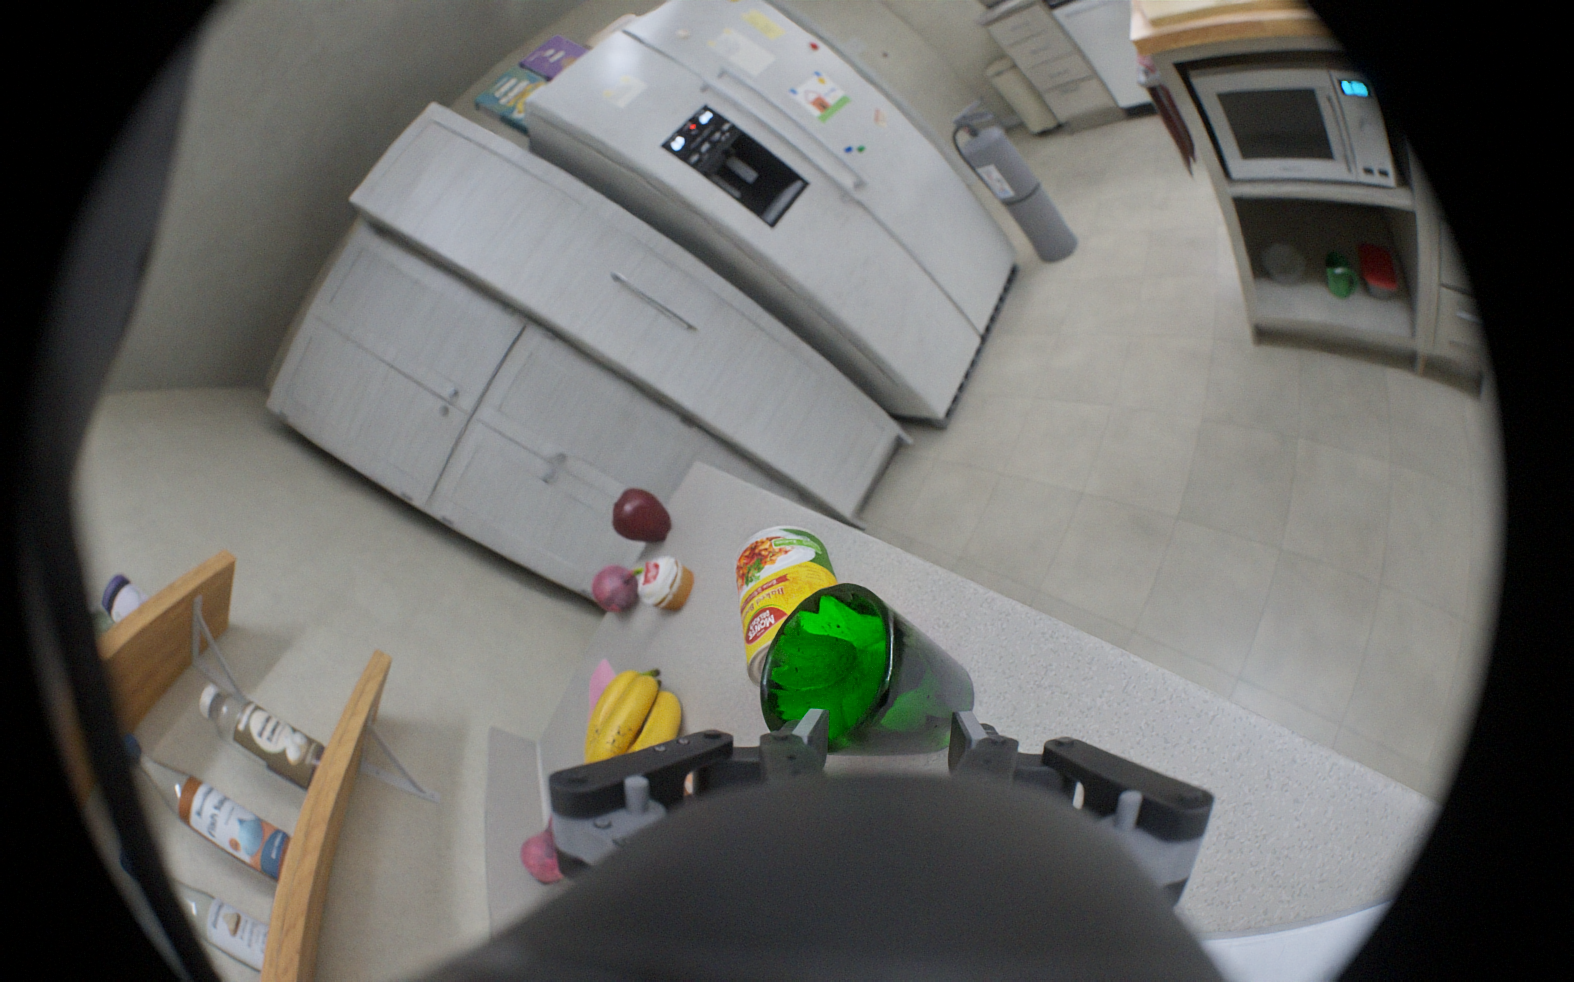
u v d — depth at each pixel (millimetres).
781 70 1038
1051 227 1399
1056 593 1044
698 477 731
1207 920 66
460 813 493
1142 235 1165
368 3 331
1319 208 384
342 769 302
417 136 805
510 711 824
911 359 1464
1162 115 488
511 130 1346
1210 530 741
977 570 1287
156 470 377
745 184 1222
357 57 492
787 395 1510
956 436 1610
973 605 265
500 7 821
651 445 1525
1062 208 1599
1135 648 800
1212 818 96
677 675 494
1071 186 1594
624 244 1187
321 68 402
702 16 881
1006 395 1491
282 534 690
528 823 548
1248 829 78
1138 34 291
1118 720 161
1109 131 1459
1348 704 285
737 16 918
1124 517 963
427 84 911
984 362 1653
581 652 1303
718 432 1510
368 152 930
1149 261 1116
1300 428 565
